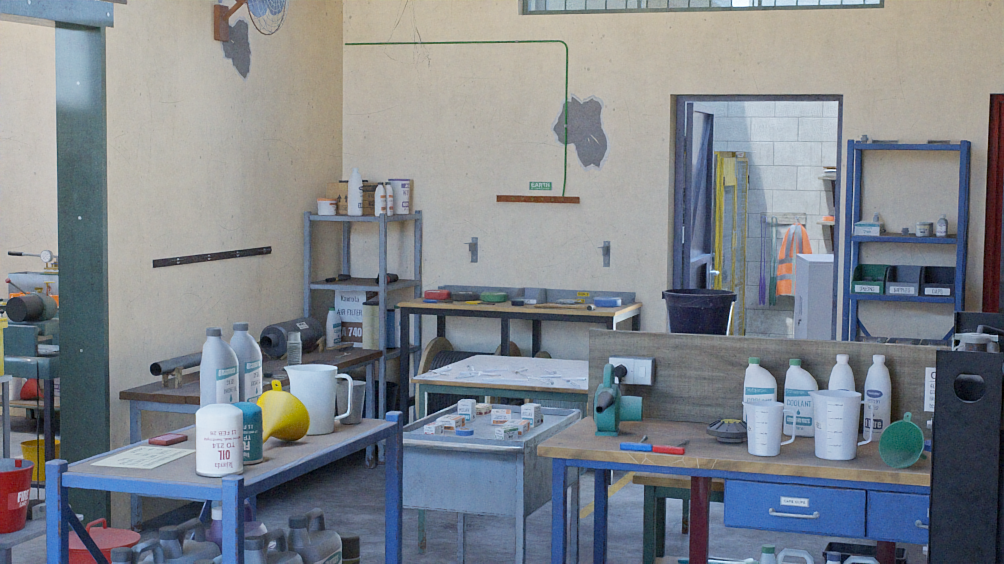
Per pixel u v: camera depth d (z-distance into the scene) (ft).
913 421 16.281
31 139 32.702
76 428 22.996
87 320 22.792
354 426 12.147
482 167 29.491
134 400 23.001
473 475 16.309
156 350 24.138
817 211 43.711
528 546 22.726
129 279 23.334
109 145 22.693
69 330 22.906
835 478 14.699
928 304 27.020
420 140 29.858
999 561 7.325
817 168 43.620
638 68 28.368
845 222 25.940
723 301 17.272
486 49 29.286
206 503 12.400
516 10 29.037
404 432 16.443
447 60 29.556
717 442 15.887
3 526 17.573
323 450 11.145
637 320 28.515
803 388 16.198
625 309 27.386
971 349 8.229
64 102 22.637
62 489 10.321
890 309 27.236
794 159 43.809
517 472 16.049
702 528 17.664
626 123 28.519
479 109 29.422
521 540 16.091
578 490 18.043
